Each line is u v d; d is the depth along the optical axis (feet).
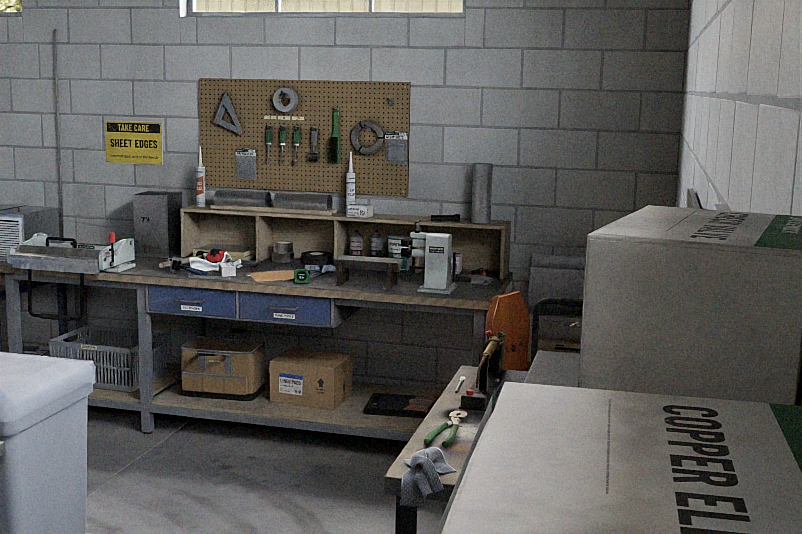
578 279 16.215
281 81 17.254
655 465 0.862
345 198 17.396
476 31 16.319
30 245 16.260
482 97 16.492
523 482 0.820
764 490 0.812
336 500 14.065
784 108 3.559
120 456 15.515
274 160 17.542
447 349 17.411
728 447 0.909
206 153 17.845
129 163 18.329
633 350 1.336
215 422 17.162
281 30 17.152
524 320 13.986
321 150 17.292
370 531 13.112
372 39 16.777
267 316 15.526
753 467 0.862
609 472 0.845
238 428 16.892
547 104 16.243
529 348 15.547
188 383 16.495
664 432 0.946
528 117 16.357
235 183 17.806
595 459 0.874
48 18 18.227
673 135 15.833
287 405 16.356
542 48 16.109
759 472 0.851
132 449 15.820
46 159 18.751
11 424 9.322
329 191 17.387
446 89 16.615
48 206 18.916
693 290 1.289
